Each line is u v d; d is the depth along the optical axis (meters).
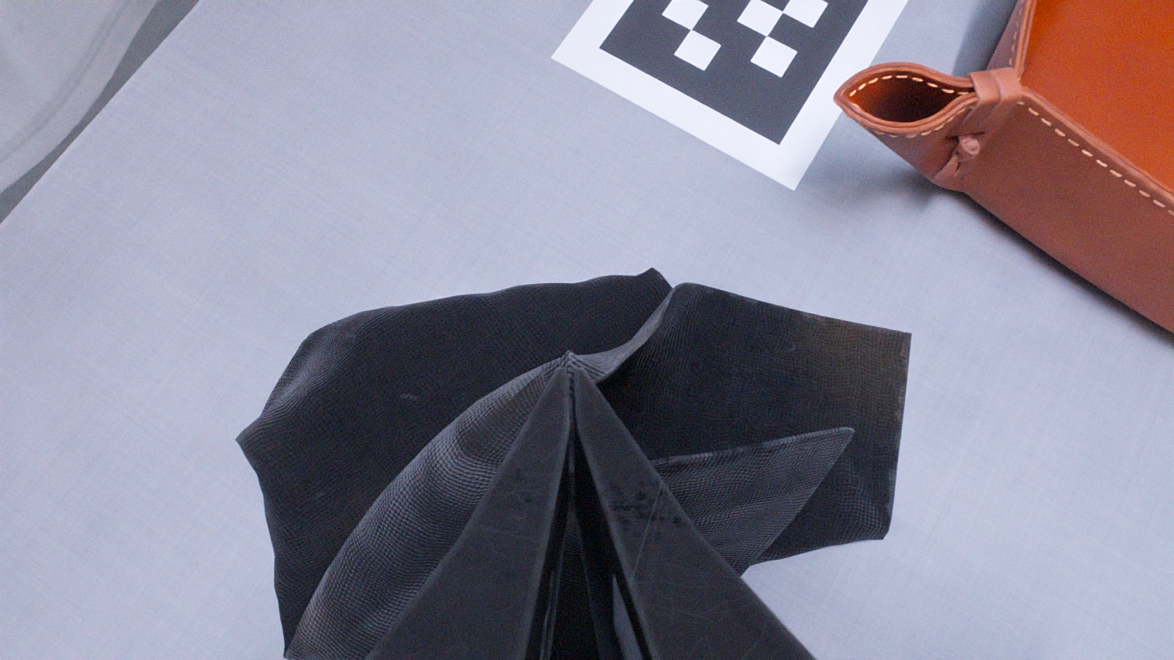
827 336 0.206
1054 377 0.204
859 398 0.201
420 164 0.220
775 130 0.224
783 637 0.075
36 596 0.187
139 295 0.209
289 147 0.222
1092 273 0.198
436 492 0.144
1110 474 0.197
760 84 0.228
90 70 0.220
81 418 0.199
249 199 0.217
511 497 0.091
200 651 0.184
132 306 0.208
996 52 0.197
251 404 0.201
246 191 0.218
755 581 0.189
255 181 0.219
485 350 0.197
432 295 0.209
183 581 0.188
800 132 0.224
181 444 0.198
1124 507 0.195
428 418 0.195
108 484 0.195
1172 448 0.199
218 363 0.204
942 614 0.187
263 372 0.203
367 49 0.231
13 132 0.208
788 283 0.211
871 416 0.200
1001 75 0.170
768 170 0.220
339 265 0.212
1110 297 0.210
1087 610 0.188
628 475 0.096
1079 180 0.177
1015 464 0.198
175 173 0.219
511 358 0.198
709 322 0.203
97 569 0.189
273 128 0.223
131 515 0.193
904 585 0.189
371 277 0.211
